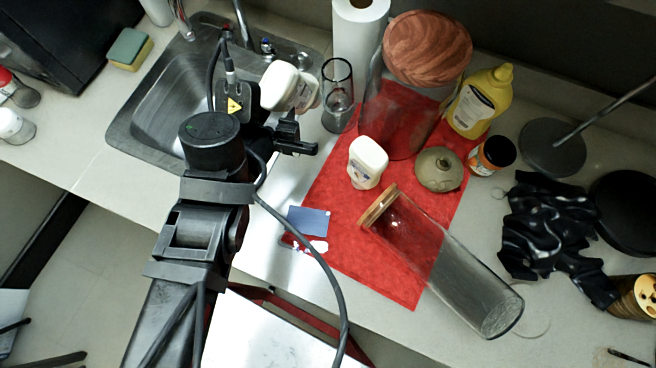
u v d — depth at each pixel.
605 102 0.679
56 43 0.655
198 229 0.317
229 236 0.328
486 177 0.700
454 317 0.609
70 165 0.699
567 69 0.664
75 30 0.680
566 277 0.635
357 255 0.640
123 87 0.763
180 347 0.263
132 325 1.427
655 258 0.648
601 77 0.650
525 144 0.712
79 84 0.735
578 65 0.647
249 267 0.635
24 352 1.389
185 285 0.291
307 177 0.696
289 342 0.642
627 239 0.644
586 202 0.606
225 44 0.337
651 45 0.562
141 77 0.772
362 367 0.630
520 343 0.596
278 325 0.652
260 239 0.652
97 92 0.758
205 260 0.300
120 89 0.761
